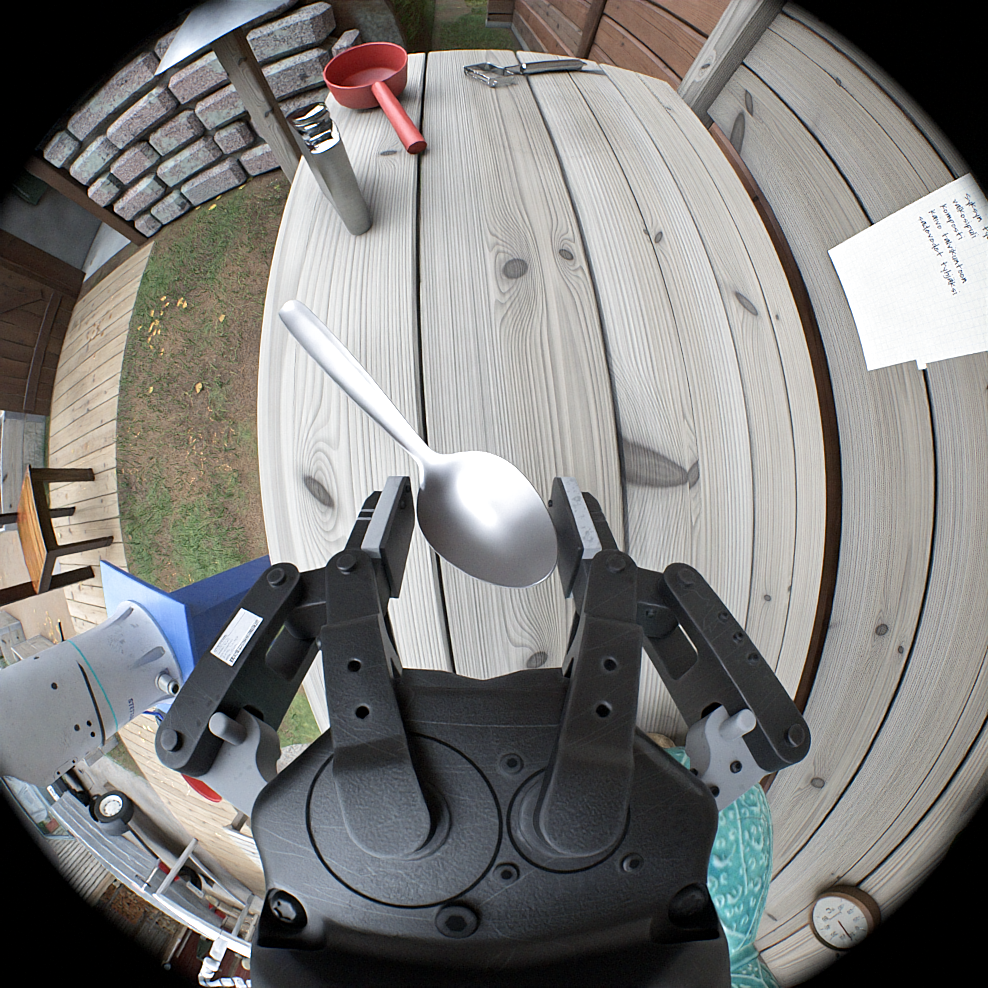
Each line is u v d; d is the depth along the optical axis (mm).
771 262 220
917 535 135
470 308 204
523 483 122
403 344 203
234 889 1070
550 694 53
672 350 215
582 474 215
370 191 192
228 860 1049
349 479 205
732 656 55
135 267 843
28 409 594
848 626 213
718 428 221
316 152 104
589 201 205
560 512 105
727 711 51
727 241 216
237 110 422
